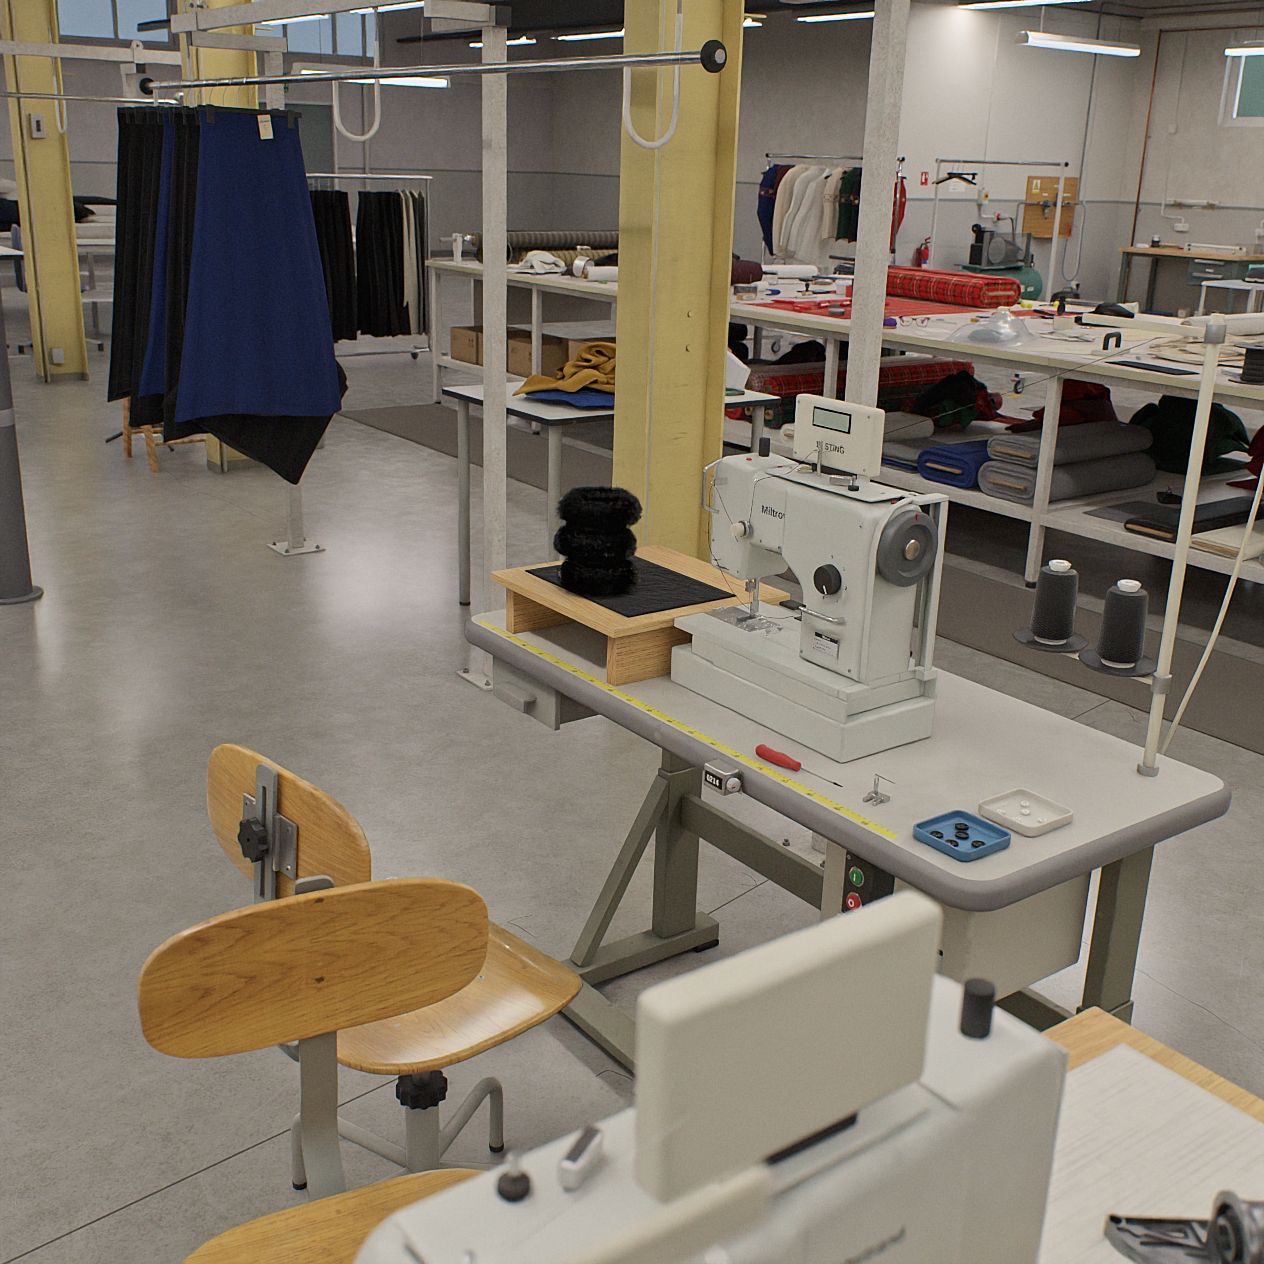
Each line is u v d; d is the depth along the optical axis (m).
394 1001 1.518
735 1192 0.266
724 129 4.140
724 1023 0.578
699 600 2.303
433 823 3.492
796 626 2.196
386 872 3.249
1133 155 14.453
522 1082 2.531
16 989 2.758
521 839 3.426
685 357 4.315
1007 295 7.105
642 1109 0.585
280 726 4.045
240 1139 2.363
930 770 1.951
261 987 1.442
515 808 3.586
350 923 1.461
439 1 3.755
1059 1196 0.994
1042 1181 0.749
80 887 3.141
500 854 3.349
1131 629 1.930
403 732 4.031
